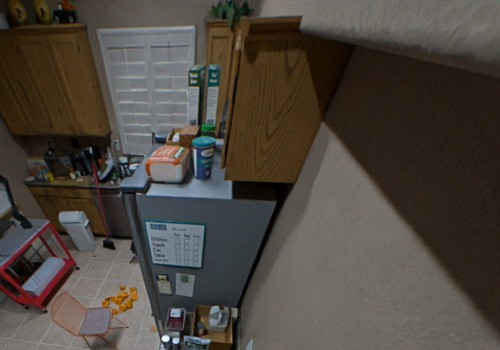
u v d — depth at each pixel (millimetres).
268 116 591
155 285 1395
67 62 2082
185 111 2434
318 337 463
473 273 207
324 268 475
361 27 221
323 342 442
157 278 1328
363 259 358
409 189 289
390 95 346
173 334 1384
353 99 449
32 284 2639
